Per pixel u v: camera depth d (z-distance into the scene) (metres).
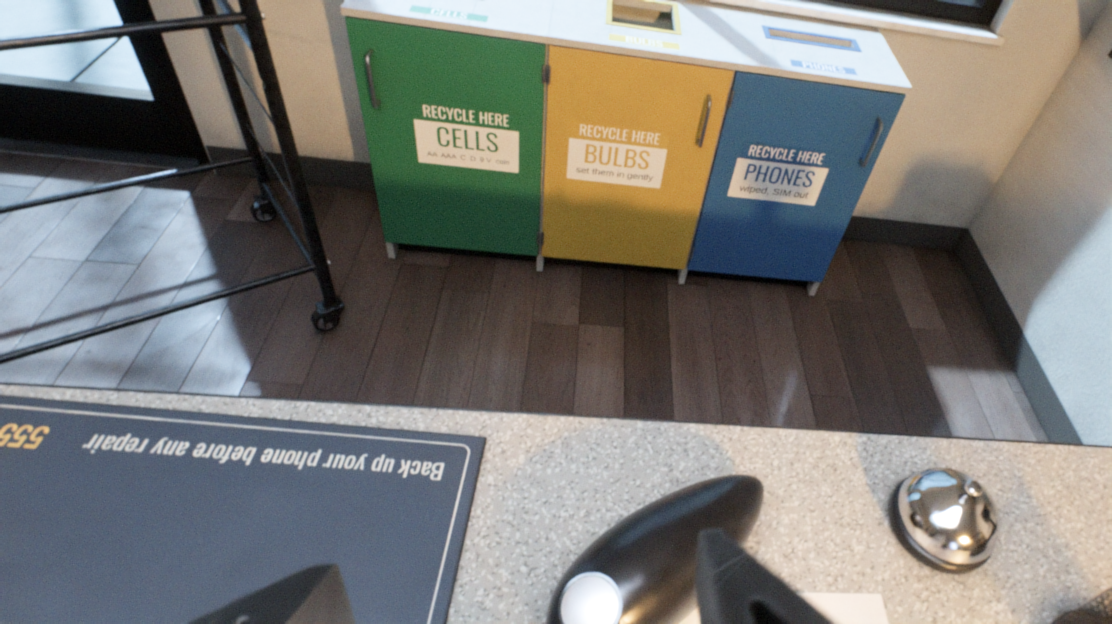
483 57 1.496
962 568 0.519
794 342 1.971
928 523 0.515
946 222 2.323
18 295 1.643
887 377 1.936
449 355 1.733
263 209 1.905
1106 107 1.766
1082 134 1.844
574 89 1.561
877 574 0.517
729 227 1.882
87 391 0.512
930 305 2.187
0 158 1.947
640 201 1.802
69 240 1.784
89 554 0.433
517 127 1.625
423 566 0.462
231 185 2.029
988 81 1.945
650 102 1.594
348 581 0.447
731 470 0.558
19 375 1.502
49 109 1.929
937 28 1.805
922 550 0.522
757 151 1.705
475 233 1.856
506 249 1.903
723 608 0.110
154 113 1.952
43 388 0.508
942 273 2.314
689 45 1.550
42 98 1.904
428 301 1.845
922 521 0.518
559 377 1.743
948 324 2.138
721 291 2.068
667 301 2.000
